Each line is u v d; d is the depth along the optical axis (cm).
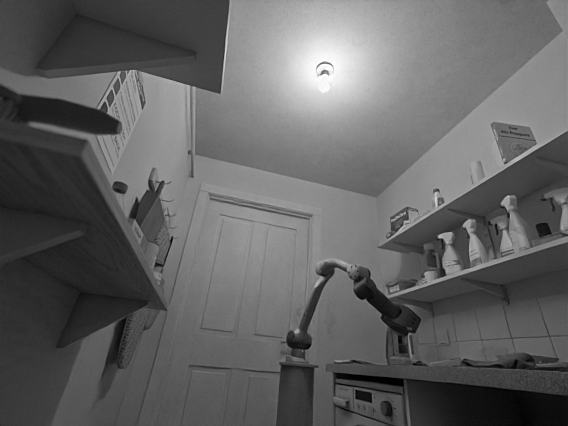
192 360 177.6
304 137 207.9
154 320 163.9
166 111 124.2
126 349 115.9
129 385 159.3
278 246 227.2
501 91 159.0
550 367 70.4
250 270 212.4
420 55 148.6
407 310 111.4
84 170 24.4
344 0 129.5
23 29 42.3
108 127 29.4
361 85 166.7
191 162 208.0
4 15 39.0
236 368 182.4
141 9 51.1
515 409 111.1
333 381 155.7
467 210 148.5
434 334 169.1
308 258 226.0
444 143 194.5
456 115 180.0
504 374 67.7
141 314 129.4
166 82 115.5
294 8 134.0
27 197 29.8
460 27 135.8
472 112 176.0
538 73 141.1
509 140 122.7
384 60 152.4
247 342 190.7
